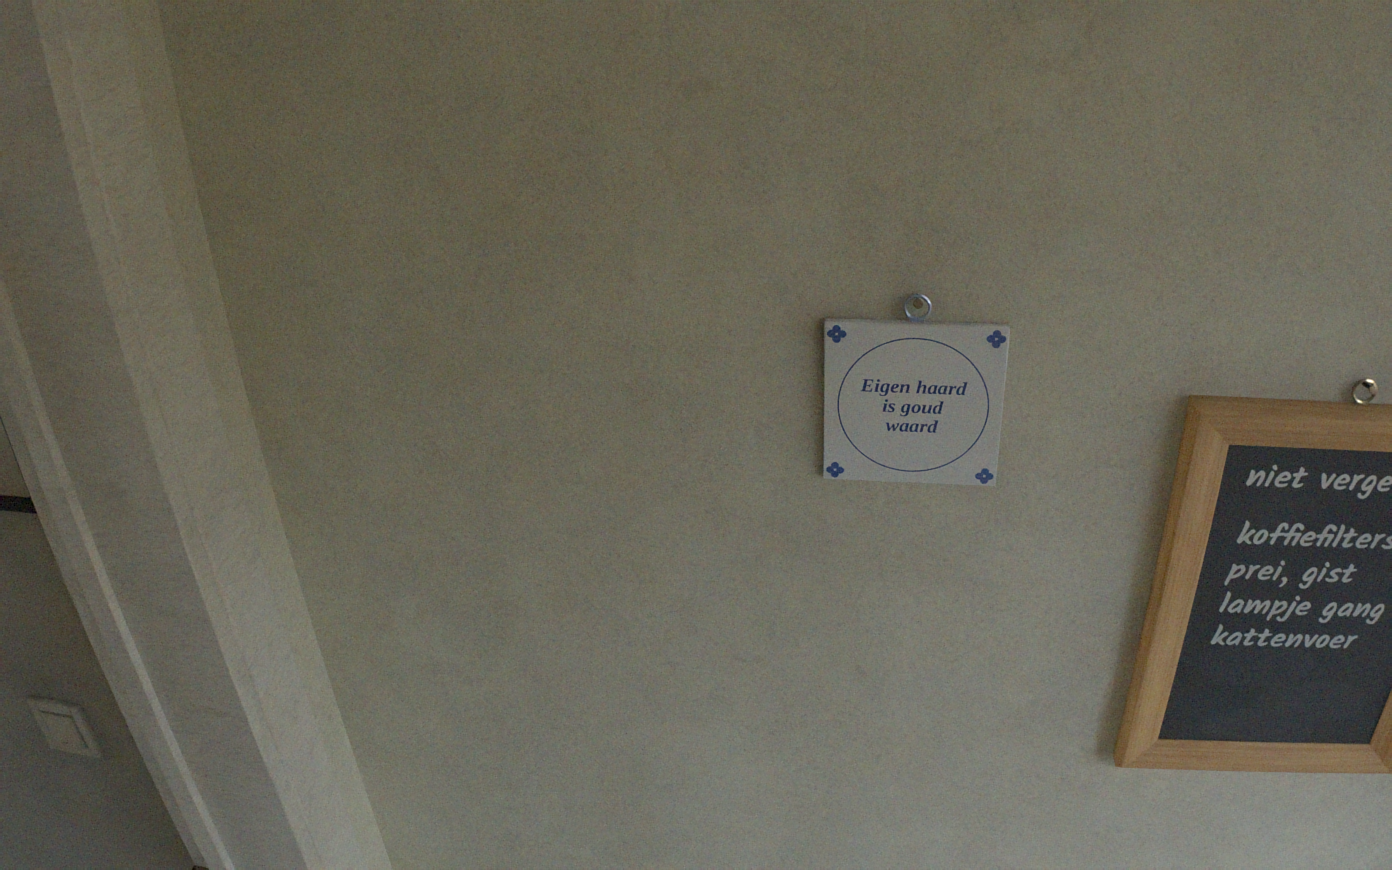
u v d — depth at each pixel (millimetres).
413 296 813
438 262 795
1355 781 900
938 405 776
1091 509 807
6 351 725
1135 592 838
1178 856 980
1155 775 932
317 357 855
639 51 693
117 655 870
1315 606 801
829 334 763
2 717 1202
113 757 1191
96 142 668
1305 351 714
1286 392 732
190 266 797
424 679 1019
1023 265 722
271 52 731
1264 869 973
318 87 739
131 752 1178
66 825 1297
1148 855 985
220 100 756
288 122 757
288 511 943
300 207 790
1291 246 680
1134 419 764
